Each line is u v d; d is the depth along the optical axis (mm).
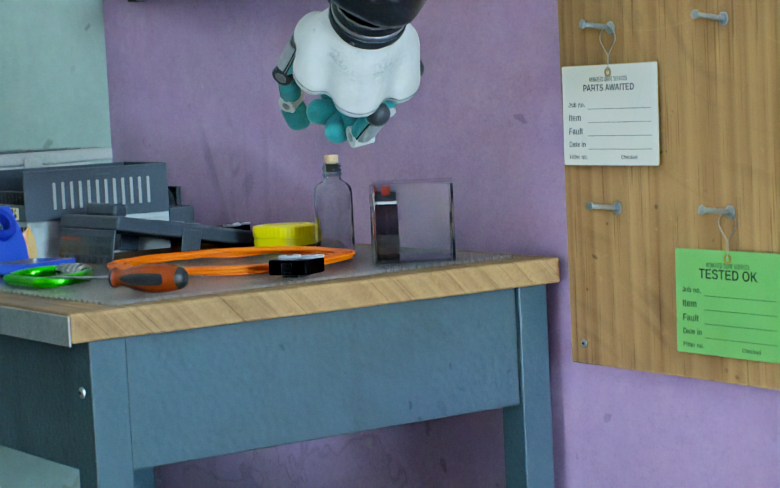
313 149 2227
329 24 1447
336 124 1532
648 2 1713
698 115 1673
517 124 1913
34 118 2587
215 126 2411
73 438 1639
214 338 1660
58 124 2607
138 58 2565
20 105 2574
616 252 1777
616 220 1773
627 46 1741
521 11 1893
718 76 1649
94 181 2159
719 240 1665
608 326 1795
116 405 1604
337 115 1539
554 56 1857
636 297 1760
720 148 1654
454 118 1998
